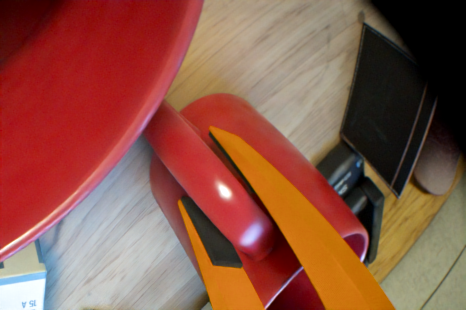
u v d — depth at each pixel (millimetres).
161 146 102
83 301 236
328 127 200
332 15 121
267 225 102
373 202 222
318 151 217
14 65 85
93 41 54
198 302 310
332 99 178
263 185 82
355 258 68
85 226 186
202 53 130
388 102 143
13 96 73
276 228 112
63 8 72
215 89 149
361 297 54
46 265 195
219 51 132
